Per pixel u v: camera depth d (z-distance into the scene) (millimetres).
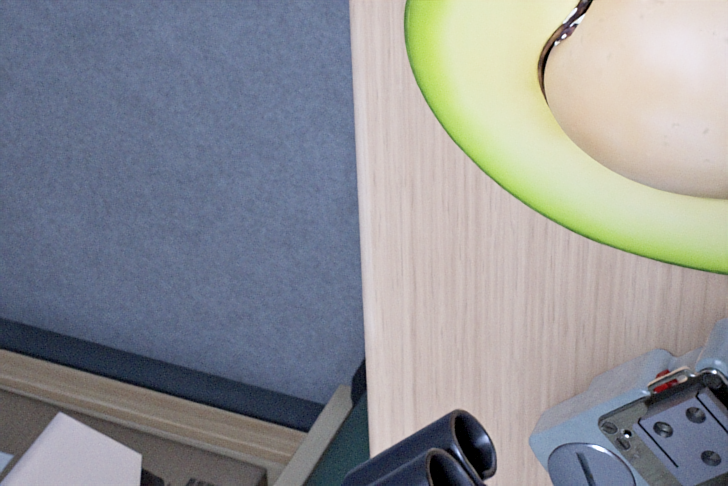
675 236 326
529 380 407
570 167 323
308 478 1679
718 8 289
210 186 1690
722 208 320
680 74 289
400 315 411
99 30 1638
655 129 294
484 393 414
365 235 402
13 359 1807
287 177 1649
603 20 294
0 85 1722
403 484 102
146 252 1770
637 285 381
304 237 1680
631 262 378
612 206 326
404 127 381
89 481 103
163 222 1739
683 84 290
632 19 291
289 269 1710
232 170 1669
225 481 1703
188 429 1729
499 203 383
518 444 419
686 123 292
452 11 311
